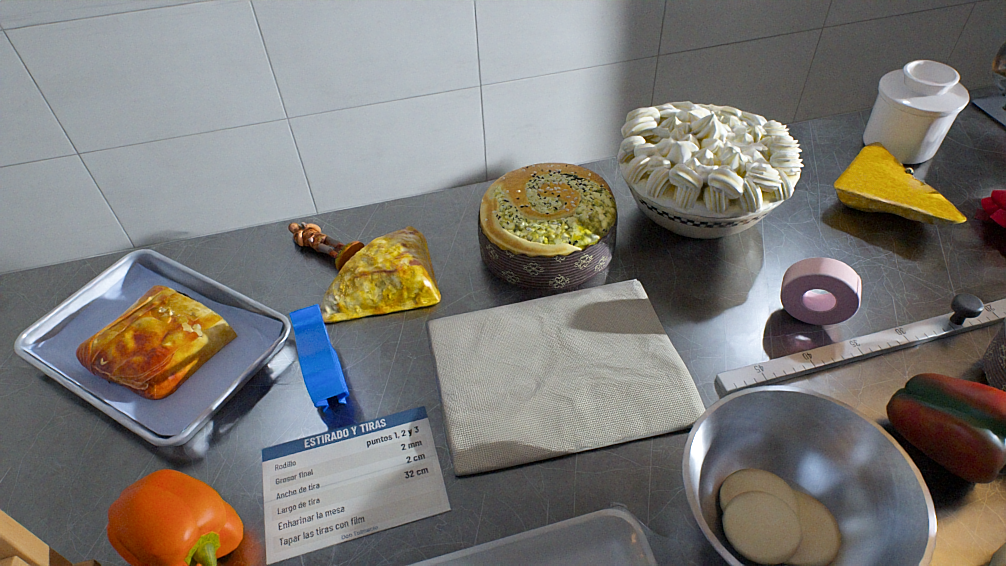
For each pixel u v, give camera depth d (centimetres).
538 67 159.0
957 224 75.4
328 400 62.6
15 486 57.8
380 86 152.4
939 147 85.3
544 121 170.2
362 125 158.2
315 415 61.5
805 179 82.0
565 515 54.0
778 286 70.1
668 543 52.1
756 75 176.6
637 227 77.3
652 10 155.9
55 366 64.8
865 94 191.0
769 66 175.6
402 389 63.1
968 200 78.1
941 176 81.4
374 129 159.8
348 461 58.0
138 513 47.7
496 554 50.2
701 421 51.6
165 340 64.3
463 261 74.6
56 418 62.5
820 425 53.6
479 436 58.0
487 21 147.9
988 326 65.3
